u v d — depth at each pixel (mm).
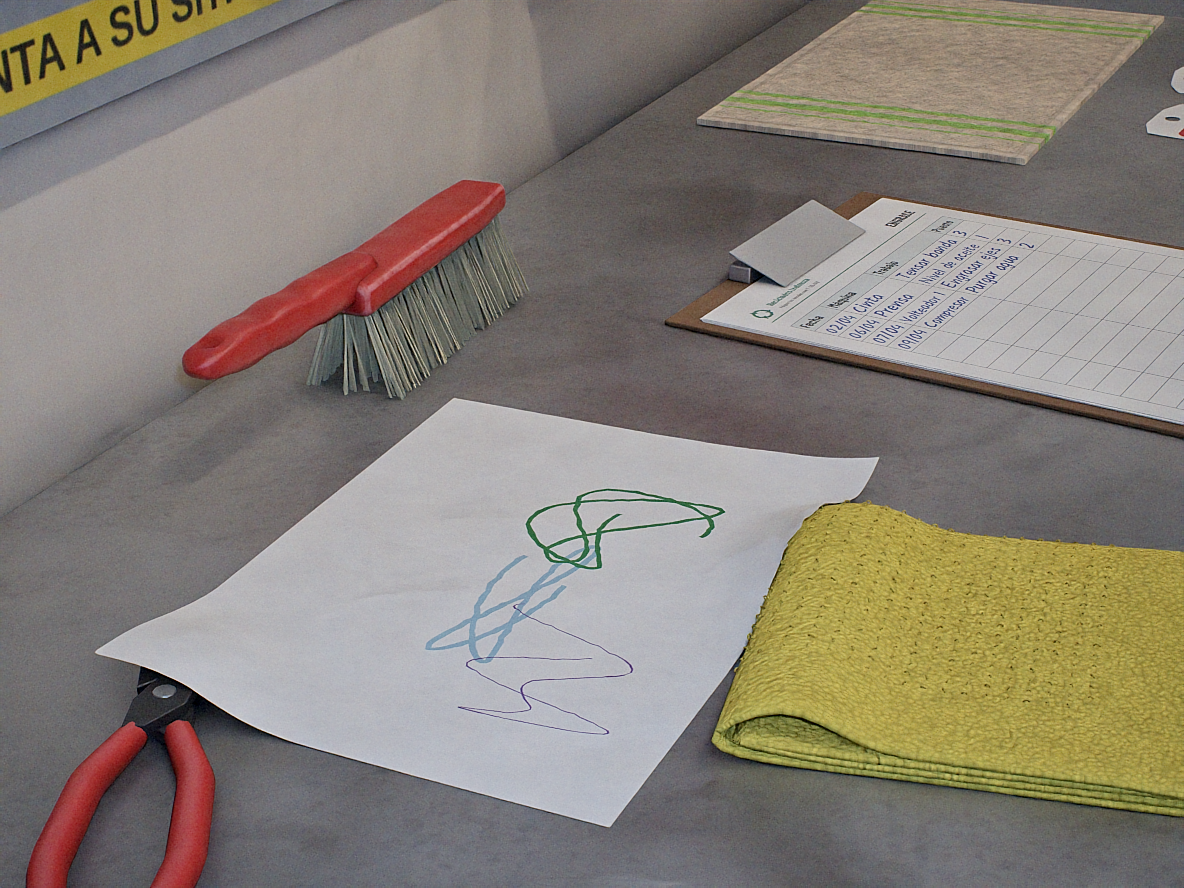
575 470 931
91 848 693
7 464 927
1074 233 1167
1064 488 901
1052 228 1175
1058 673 751
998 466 922
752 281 1120
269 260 1081
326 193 1118
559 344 1061
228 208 1041
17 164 899
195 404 1011
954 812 695
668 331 1071
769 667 741
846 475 909
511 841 689
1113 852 672
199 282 1031
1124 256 1133
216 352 883
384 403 1004
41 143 910
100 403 978
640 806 704
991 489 902
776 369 1024
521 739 742
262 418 993
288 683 778
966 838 682
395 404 1002
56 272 934
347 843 691
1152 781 688
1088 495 894
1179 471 911
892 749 708
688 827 693
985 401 983
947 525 875
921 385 1001
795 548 825
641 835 690
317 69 1090
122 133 958
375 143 1152
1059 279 1106
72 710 769
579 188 1277
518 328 1082
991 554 832
